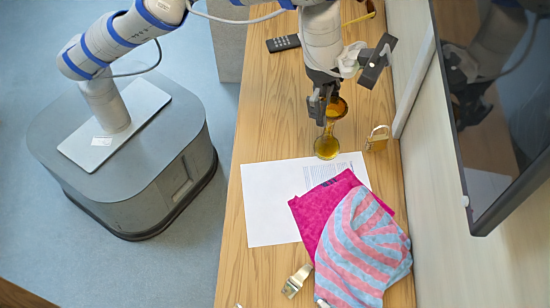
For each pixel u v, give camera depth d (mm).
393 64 1234
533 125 379
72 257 1499
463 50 544
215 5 1548
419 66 911
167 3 815
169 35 2035
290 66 1250
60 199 1609
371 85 771
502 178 431
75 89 1488
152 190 1348
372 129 1141
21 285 1451
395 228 945
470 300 655
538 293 480
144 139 1387
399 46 1172
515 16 419
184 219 1572
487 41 477
